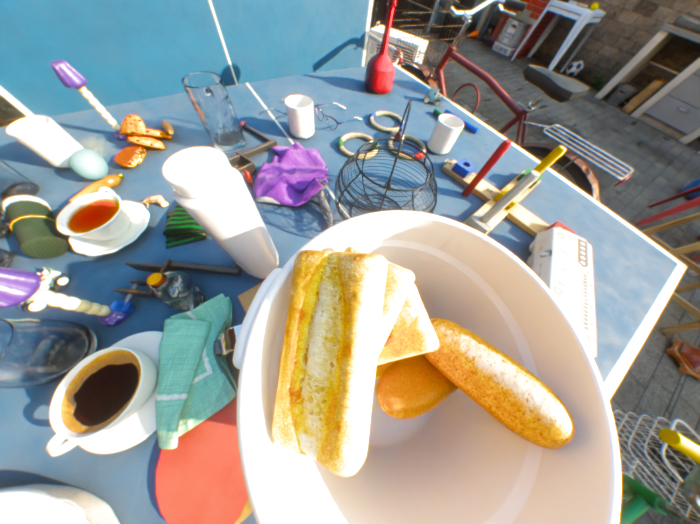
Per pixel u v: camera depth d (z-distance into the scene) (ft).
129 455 0.843
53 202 1.403
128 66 2.313
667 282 1.578
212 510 0.764
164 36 2.283
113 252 1.268
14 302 0.695
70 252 1.241
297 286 0.461
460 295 0.886
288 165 1.739
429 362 0.715
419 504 0.578
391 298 0.506
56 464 0.806
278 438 0.432
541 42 11.833
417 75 4.133
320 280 0.459
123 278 1.196
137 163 1.627
